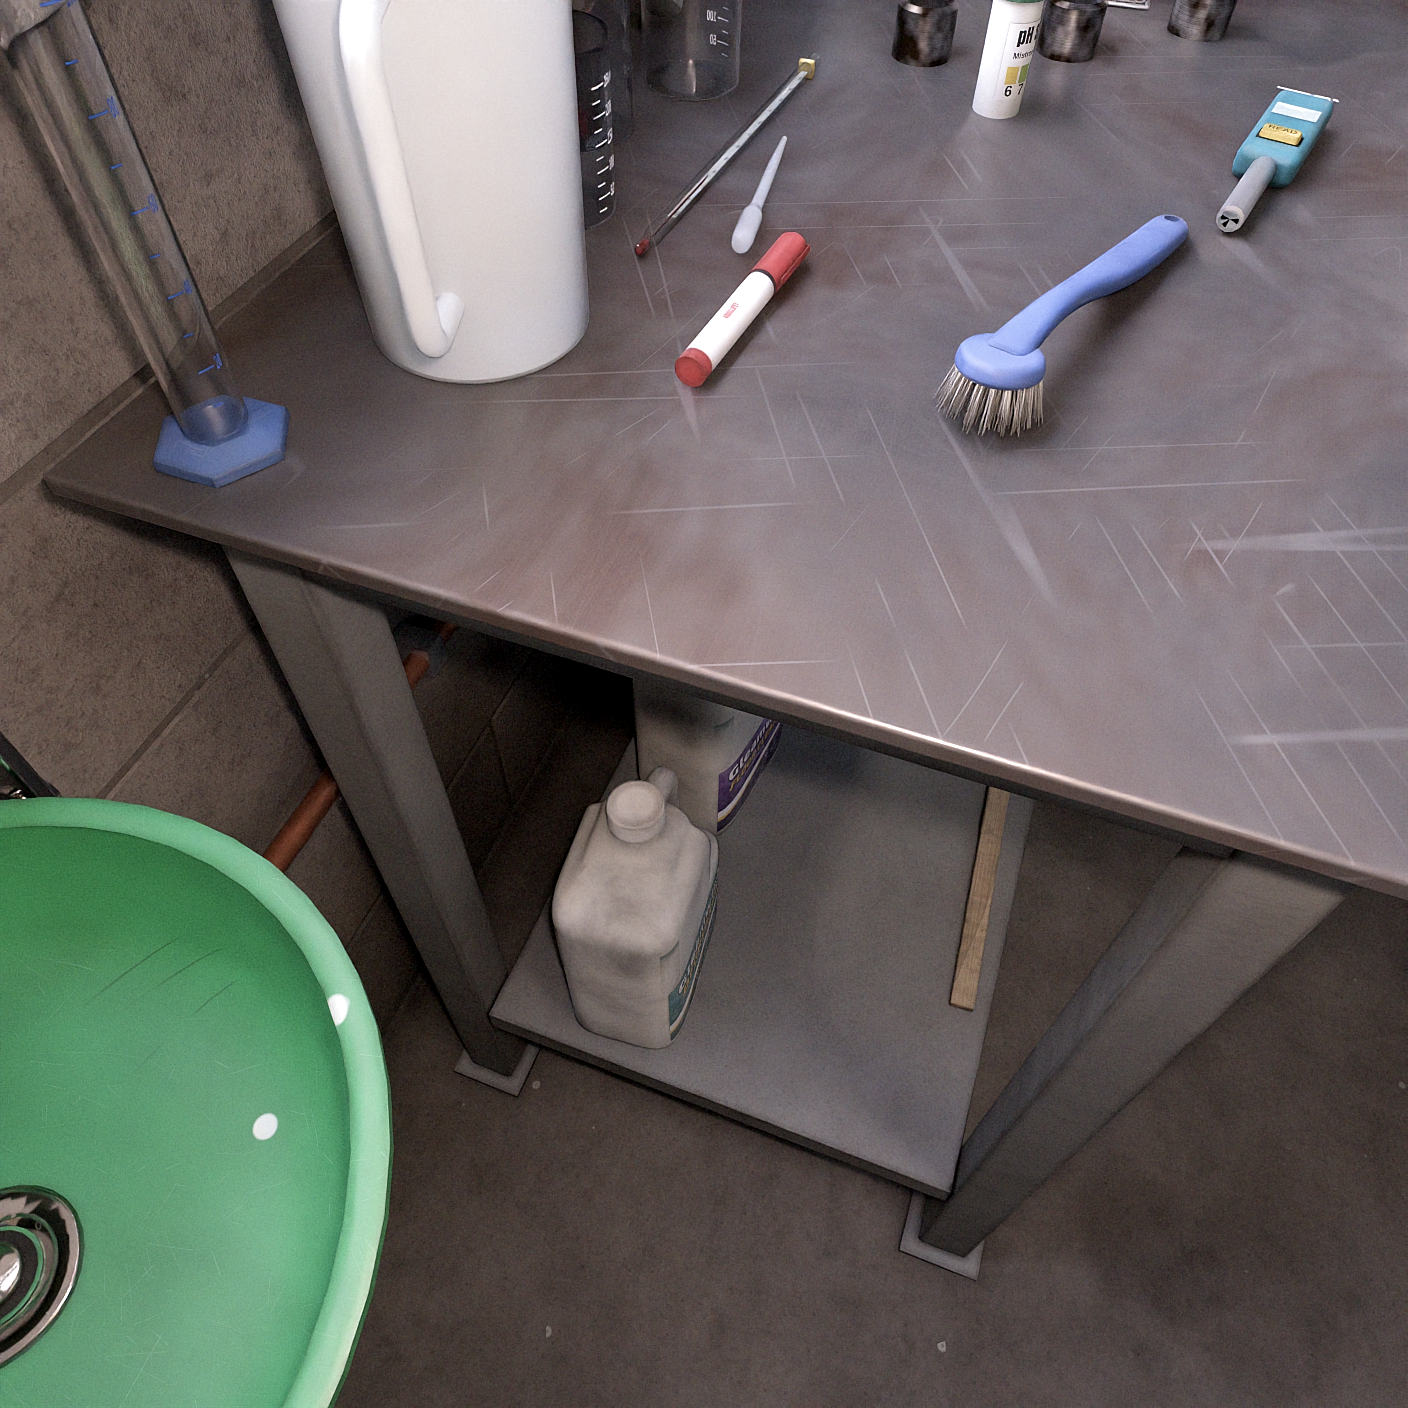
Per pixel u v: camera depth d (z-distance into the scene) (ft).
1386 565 1.486
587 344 1.793
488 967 3.214
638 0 2.592
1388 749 1.287
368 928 3.503
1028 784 1.282
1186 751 1.281
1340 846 1.201
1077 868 4.379
